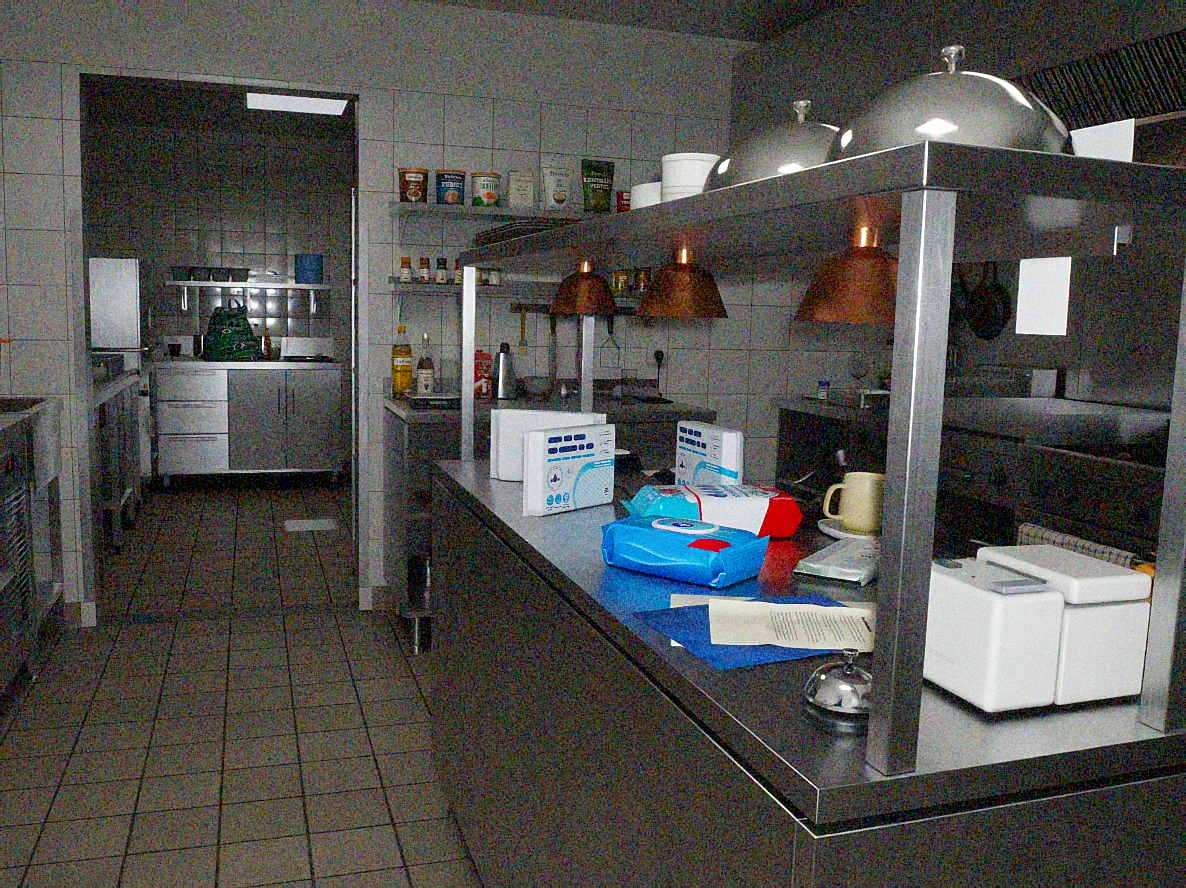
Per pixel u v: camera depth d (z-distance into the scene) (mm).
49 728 3006
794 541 1691
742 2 3947
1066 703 971
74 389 3840
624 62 4349
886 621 820
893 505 809
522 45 4203
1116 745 894
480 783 2013
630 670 1196
